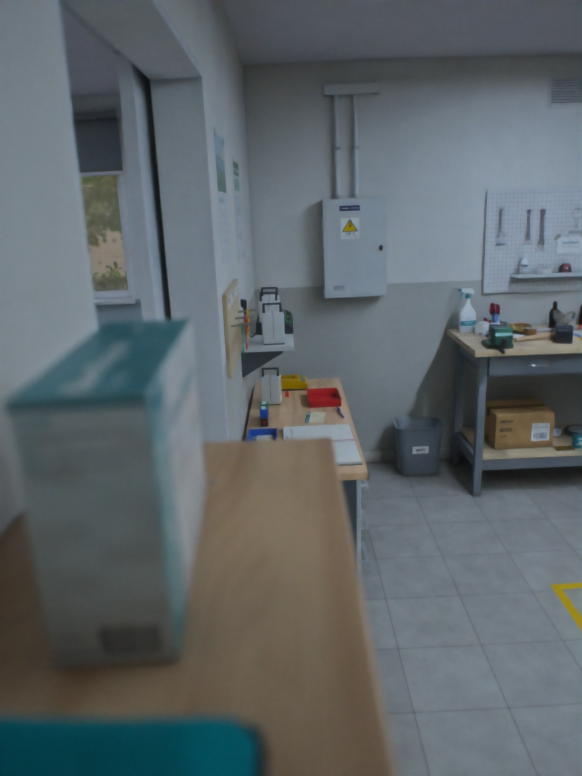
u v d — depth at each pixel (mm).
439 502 3605
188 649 328
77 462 284
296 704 288
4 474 467
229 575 394
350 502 2222
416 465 3949
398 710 2125
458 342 3679
